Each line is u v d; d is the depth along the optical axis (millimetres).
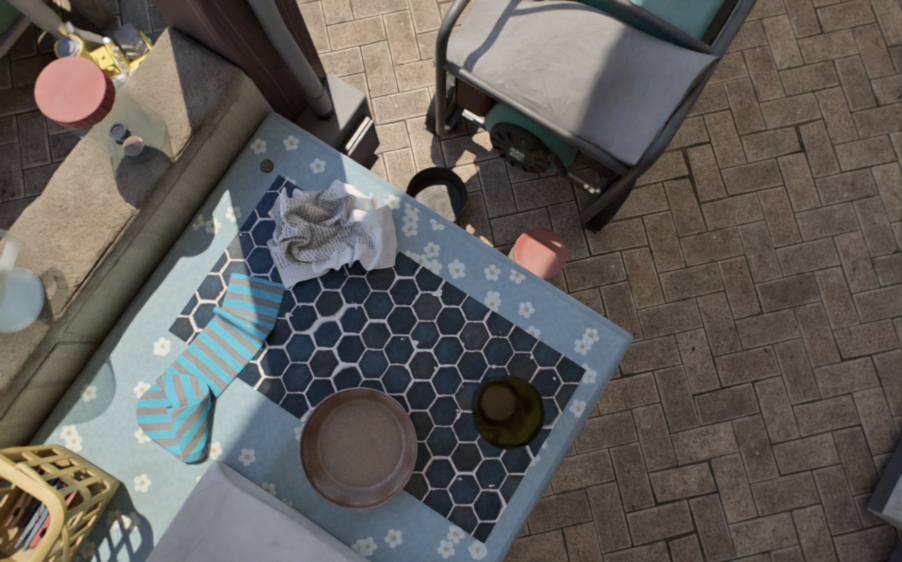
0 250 539
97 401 597
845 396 1455
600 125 1019
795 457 1428
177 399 582
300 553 539
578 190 1533
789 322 1480
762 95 1575
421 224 626
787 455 1429
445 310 611
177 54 571
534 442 590
